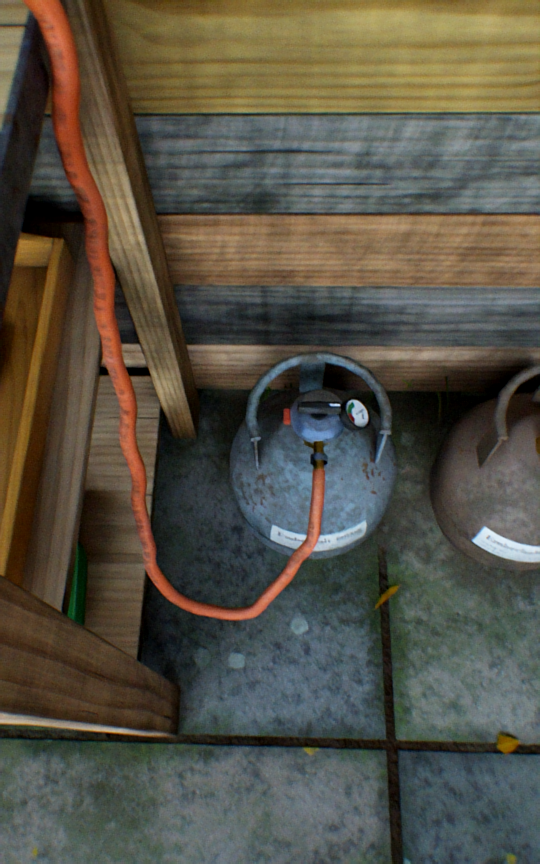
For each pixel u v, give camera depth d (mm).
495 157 739
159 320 888
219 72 654
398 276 924
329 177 771
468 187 779
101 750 1028
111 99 596
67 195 807
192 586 1122
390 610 1099
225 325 1047
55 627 466
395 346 1090
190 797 1000
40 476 684
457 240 856
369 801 991
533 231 837
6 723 989
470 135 713
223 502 1178
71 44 371
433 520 1155
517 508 923
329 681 1058
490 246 864
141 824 988
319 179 774
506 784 995
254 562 1135
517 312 996
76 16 519
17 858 975
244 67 649
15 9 371
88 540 1034
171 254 895
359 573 1123
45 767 1021
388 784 1001
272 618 1098
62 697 483
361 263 901
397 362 1132
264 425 974
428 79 655
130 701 703
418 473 1189
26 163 357
